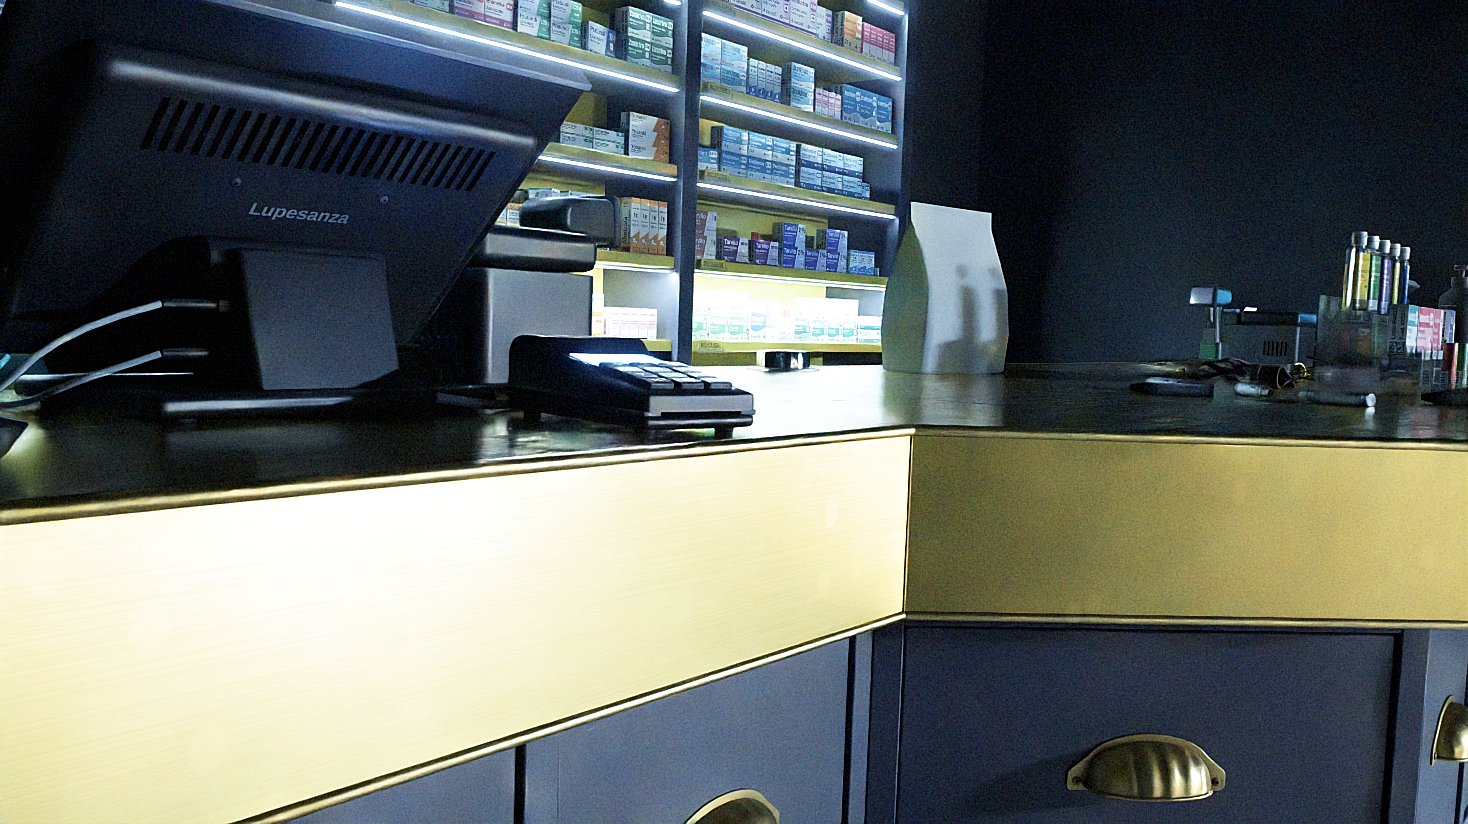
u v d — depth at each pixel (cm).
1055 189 506.8
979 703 86.5
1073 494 82.1
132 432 60.0
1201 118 468.4
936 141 498.4
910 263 178.1
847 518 75.6
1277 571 83.6
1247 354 299.1
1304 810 88.9
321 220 76.0
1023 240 516.7
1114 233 491.7
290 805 46.5
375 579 48.8
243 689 44.6
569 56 298.5
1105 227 493.9
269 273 71.0
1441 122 418.0
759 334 369.5
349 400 72.0
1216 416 101.8
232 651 44.2
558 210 122.3
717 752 72.8
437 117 75.2
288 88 67.4
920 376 165.9
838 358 438.0
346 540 47.6
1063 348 507.3
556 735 61.7
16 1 57.4
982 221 188.8
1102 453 82.0
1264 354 296.4
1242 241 460.7
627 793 66.8
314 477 46.1
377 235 79.9
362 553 48.2
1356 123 434.6
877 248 425.9
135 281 71.7
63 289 69.3
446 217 82.2
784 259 376.5
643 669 61.8
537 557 55.5
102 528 40.2
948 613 81.9
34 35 58.7
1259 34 453.9
